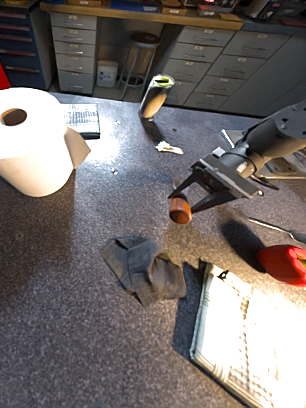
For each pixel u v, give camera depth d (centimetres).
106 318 27.3
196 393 23.3
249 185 23.9
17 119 28.9
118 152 47.3
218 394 23.3
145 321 27.3
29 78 185.0
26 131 23.9
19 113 27.8
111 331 26.5
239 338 25.4
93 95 206.4
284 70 137.9
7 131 23.8
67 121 51.3
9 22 138.3
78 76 172.7
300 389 23.9
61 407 22.2
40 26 154.1
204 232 35.8
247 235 35.8
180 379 24.0
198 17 116.4
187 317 27.8
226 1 121.1
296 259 27.5
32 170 26.2
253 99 165.3
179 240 34.7
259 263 32.8
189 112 59.1
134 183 41.9
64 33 138.8
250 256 33.5
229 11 125.3
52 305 28.0
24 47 155.0
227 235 35.6
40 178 29.8
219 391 23.5
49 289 29.2
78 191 40.0
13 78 188.4
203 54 136.7
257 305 27.3
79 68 160.9
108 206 38.2
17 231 34.3
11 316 27.0
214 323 25.6
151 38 152.0
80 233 34.6
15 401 22.3
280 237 35.9
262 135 22.0
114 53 203.9
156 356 25.1
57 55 156.4
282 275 28.5
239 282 29.5
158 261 31.1
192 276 31.1
